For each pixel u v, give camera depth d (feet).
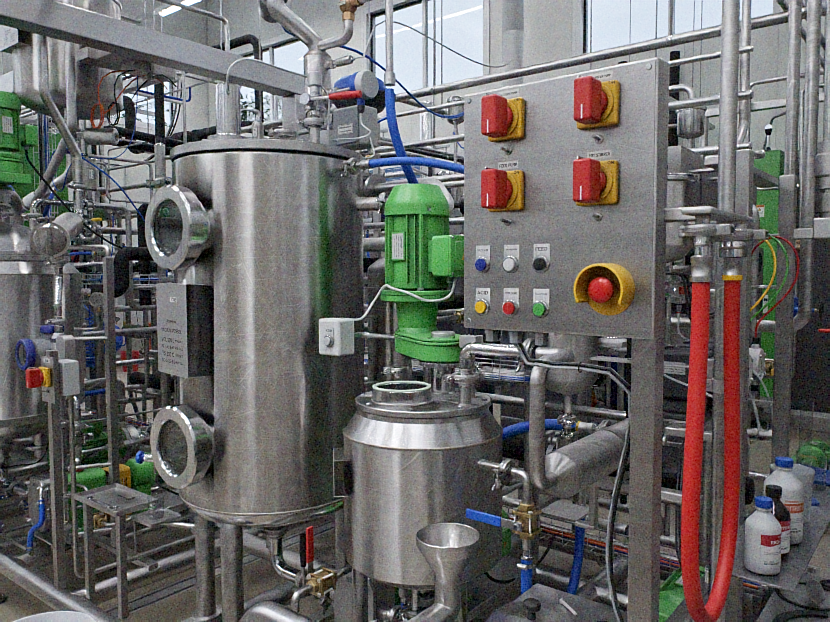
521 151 3.764
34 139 9.675
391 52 6.260
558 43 23.521
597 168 3.357
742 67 7.209
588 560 10.562
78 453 9.093
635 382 3.559
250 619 4.235
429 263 5.803
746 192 4.902
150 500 7.491
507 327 3.874
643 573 3.581
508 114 3.688
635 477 3.583
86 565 7.615
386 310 7.350
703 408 3.034
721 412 3.913
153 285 12.192
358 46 29.301
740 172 4.921
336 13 30.018
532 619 3.954
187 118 35.201
